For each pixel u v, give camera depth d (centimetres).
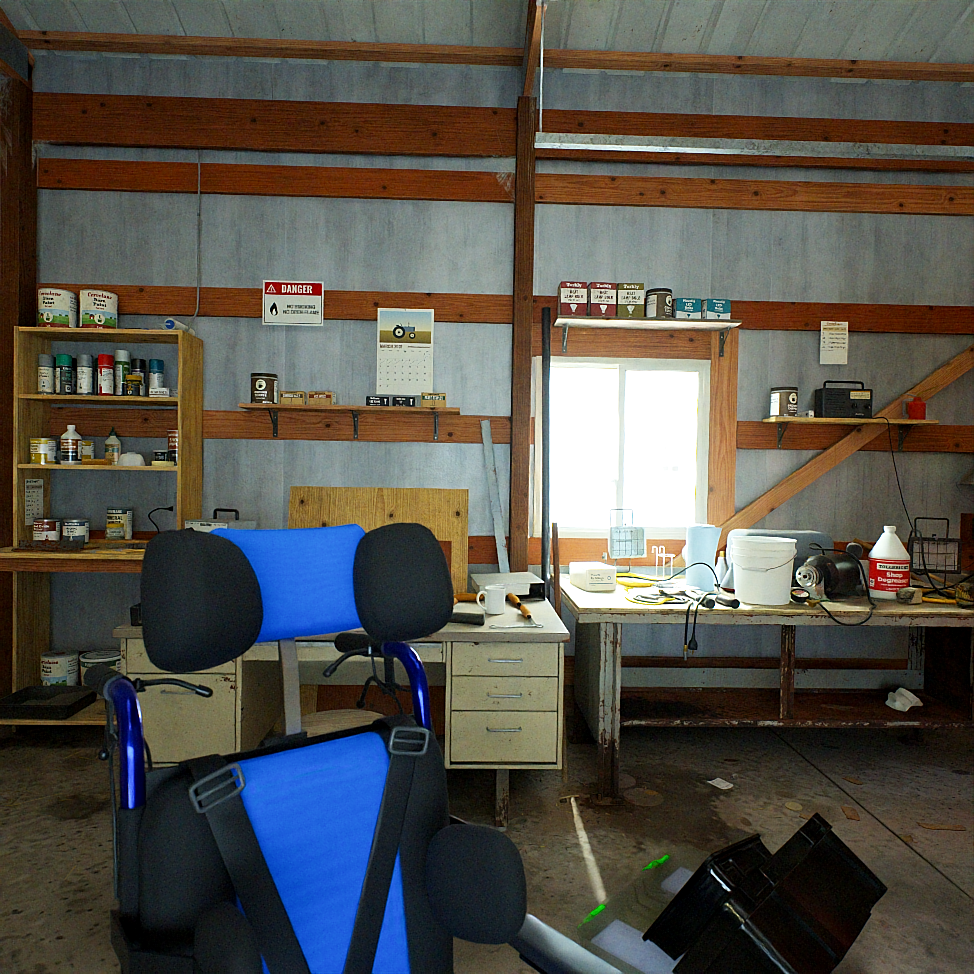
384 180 351.6
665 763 303.2
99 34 335.8
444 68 355.2
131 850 75.4
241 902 75.3
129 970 67.3
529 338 341.4
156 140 344.0
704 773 293.6
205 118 344.5
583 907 201.0
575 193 354.6
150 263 352.8
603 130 350.6
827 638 367.2
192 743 236.1
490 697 238.9
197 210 353.0
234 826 75.7
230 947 60.2
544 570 331.8
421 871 88.4
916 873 221.4
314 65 353.4
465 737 238.9
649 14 326.9
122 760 76.6
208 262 353.6
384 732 91.1
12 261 333.2
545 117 349.6
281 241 354.5
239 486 356.4
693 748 320.5
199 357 345.8
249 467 356.3
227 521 285.6
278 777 80.5
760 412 363.7
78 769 286.9
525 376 341.7
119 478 354.5
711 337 358.6
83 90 350.2
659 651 364.6
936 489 367.3
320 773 83.1
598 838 239.4
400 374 353.6
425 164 355.9
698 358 358.4
